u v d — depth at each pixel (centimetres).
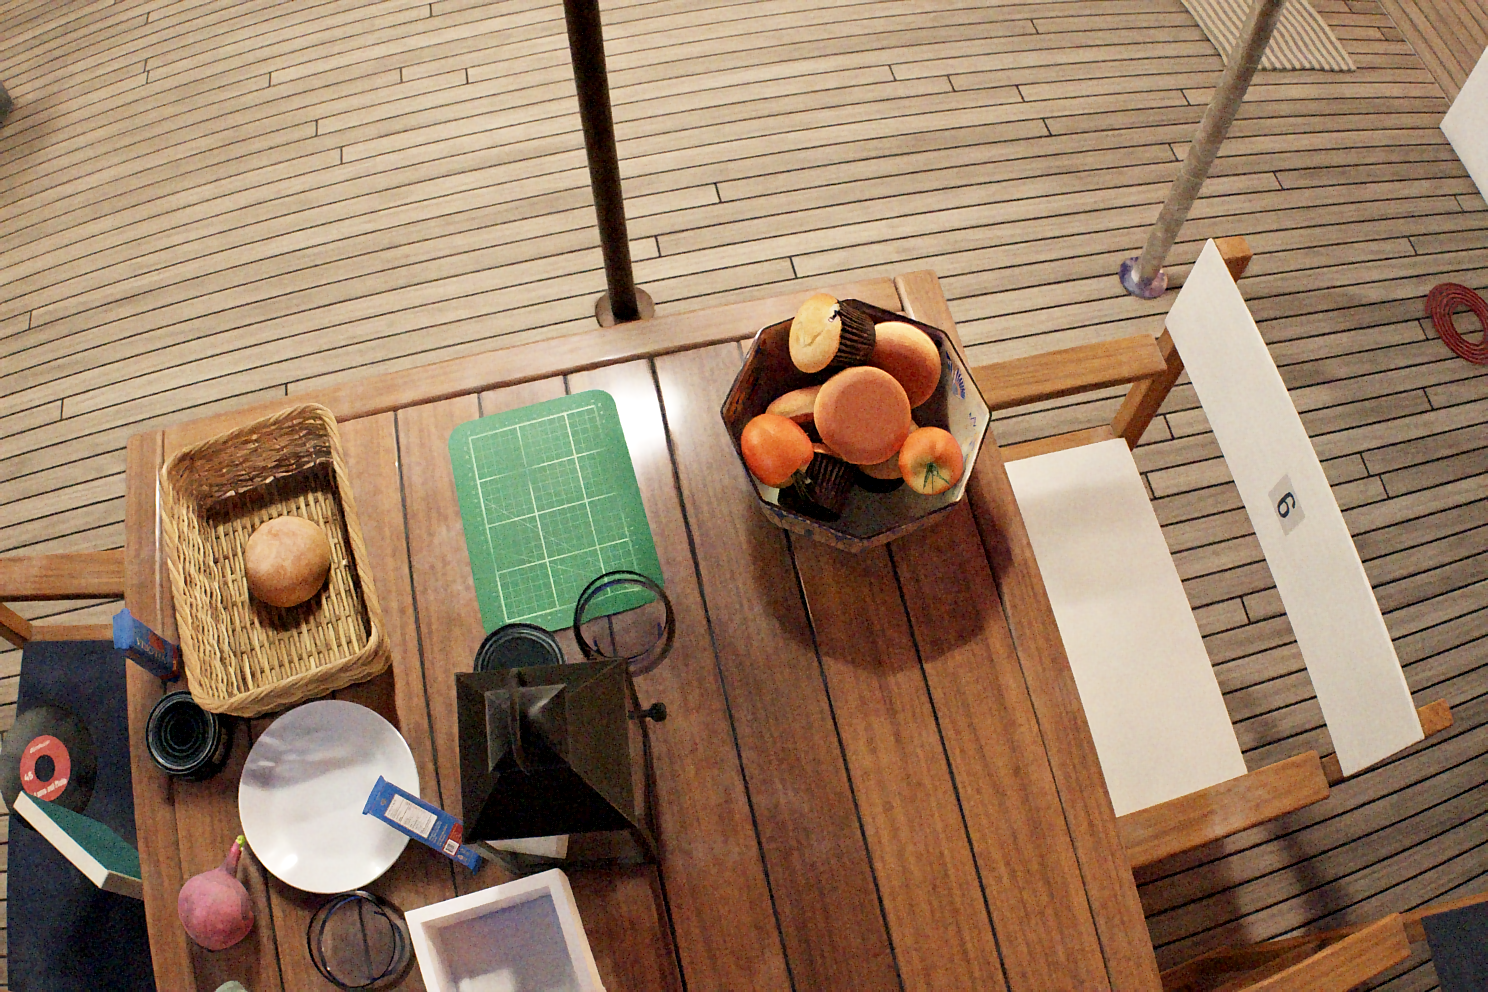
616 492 111.5
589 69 148.9
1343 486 196.0
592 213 217.5
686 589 107.9
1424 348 209.2
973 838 98.7
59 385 202.3
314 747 100.6
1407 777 173.8
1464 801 171.7
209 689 96.4
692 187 220.3
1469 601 186.9
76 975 116.0
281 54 238.3
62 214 220.6
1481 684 180.4
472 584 107.8
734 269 212.3
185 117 231.0
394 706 102.8
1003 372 127.5
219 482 108.7
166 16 246.9
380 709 102.7
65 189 223.7
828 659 105.3
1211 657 182.9
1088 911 95.9
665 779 100.6
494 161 223.1
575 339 118.6
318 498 110.4
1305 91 237.9
